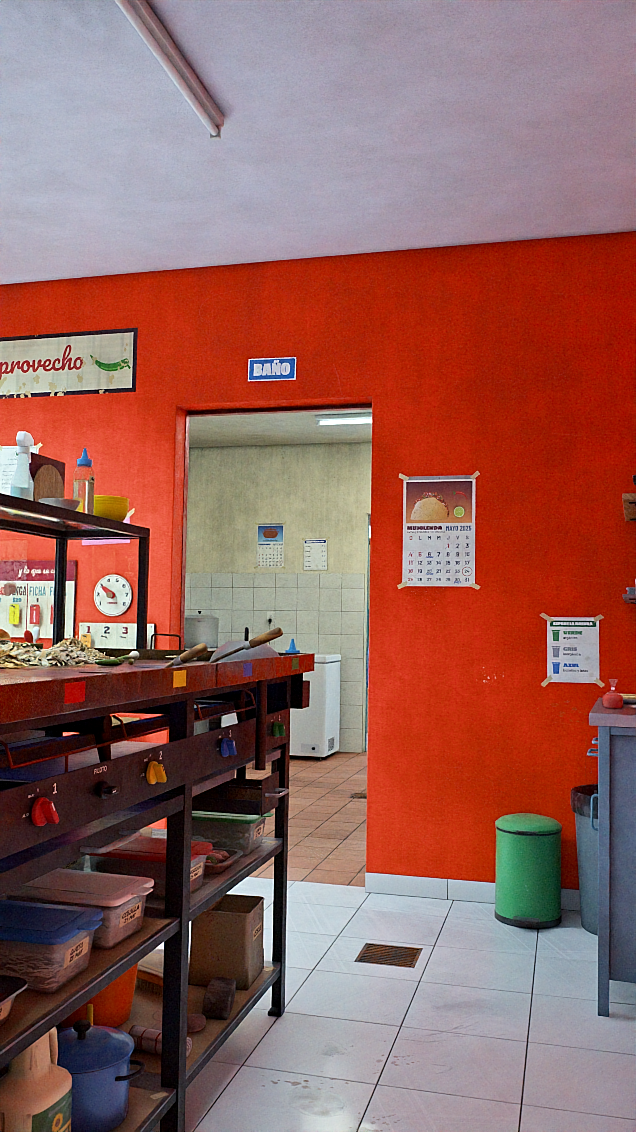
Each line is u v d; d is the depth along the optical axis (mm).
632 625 3690
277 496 8464
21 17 2493
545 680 3759
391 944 3257
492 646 3821
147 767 1777
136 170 3345
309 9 2446
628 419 3743
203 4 2432
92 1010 2102
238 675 2100
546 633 3771
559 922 3496
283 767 2715
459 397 3920
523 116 2946
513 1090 2236
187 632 8123
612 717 2714
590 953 3192
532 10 2433
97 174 3380
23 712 1267
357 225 3782
